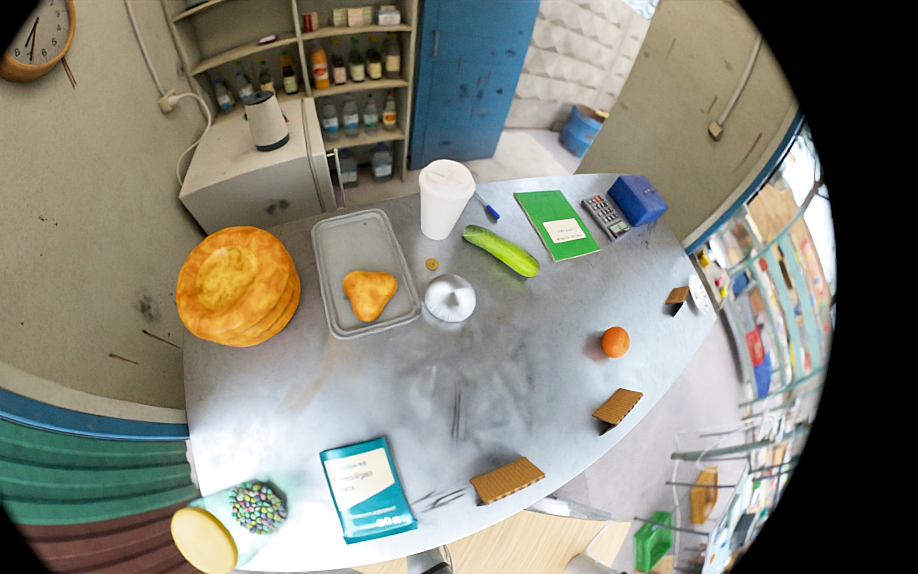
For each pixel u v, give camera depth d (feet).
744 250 6.182
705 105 1.163
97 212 1.192
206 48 2.745
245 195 2.800
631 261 1.655
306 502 0.962
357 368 1.300
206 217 2.828
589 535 1.458
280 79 3.929
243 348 1.325
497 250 1.540
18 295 0.416
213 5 1.983
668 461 2.853
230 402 1.178
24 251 0.475
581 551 1.364
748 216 4.267
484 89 4.804
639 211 1.720
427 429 1.158
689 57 0.965
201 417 1.120
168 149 2.287
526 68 5.688
